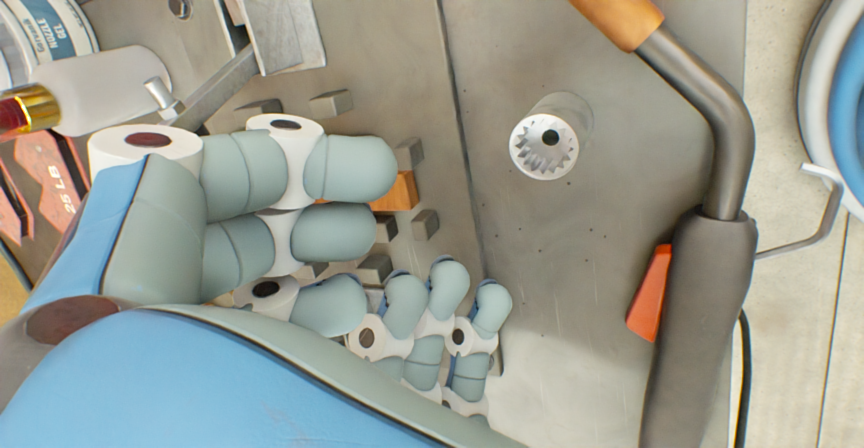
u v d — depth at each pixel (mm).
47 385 60
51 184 491
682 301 254
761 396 1200
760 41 911
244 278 173
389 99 301
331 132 330
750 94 952
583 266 302
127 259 85
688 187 258
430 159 306
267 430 53
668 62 218
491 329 308
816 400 1147
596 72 253
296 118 174
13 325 70
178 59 371
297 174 162
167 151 128
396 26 279
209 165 137
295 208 168
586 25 246
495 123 287
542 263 313
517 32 261
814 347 1099
